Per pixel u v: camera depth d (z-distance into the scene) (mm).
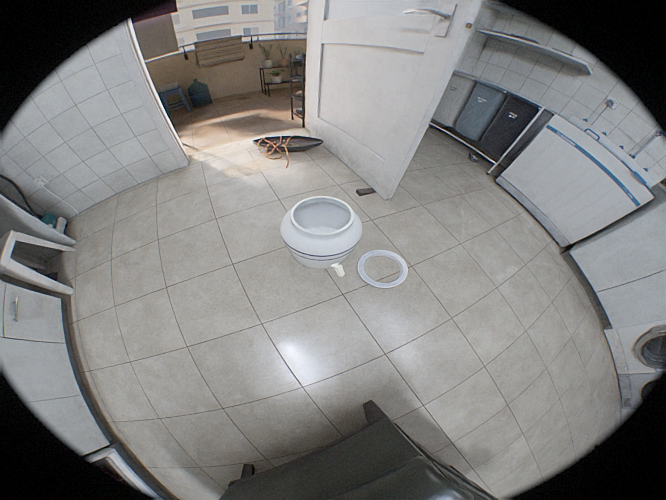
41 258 669
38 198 594
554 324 758
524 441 405
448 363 676
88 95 360
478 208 1124
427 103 503
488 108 977
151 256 825
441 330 749
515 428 467
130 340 615
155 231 896
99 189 909
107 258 792
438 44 286
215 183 1084
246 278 814
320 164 1208
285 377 629
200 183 1082
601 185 596
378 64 517
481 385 617
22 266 385
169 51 945
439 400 592
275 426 516
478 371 653
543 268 938
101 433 262
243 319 729
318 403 583
